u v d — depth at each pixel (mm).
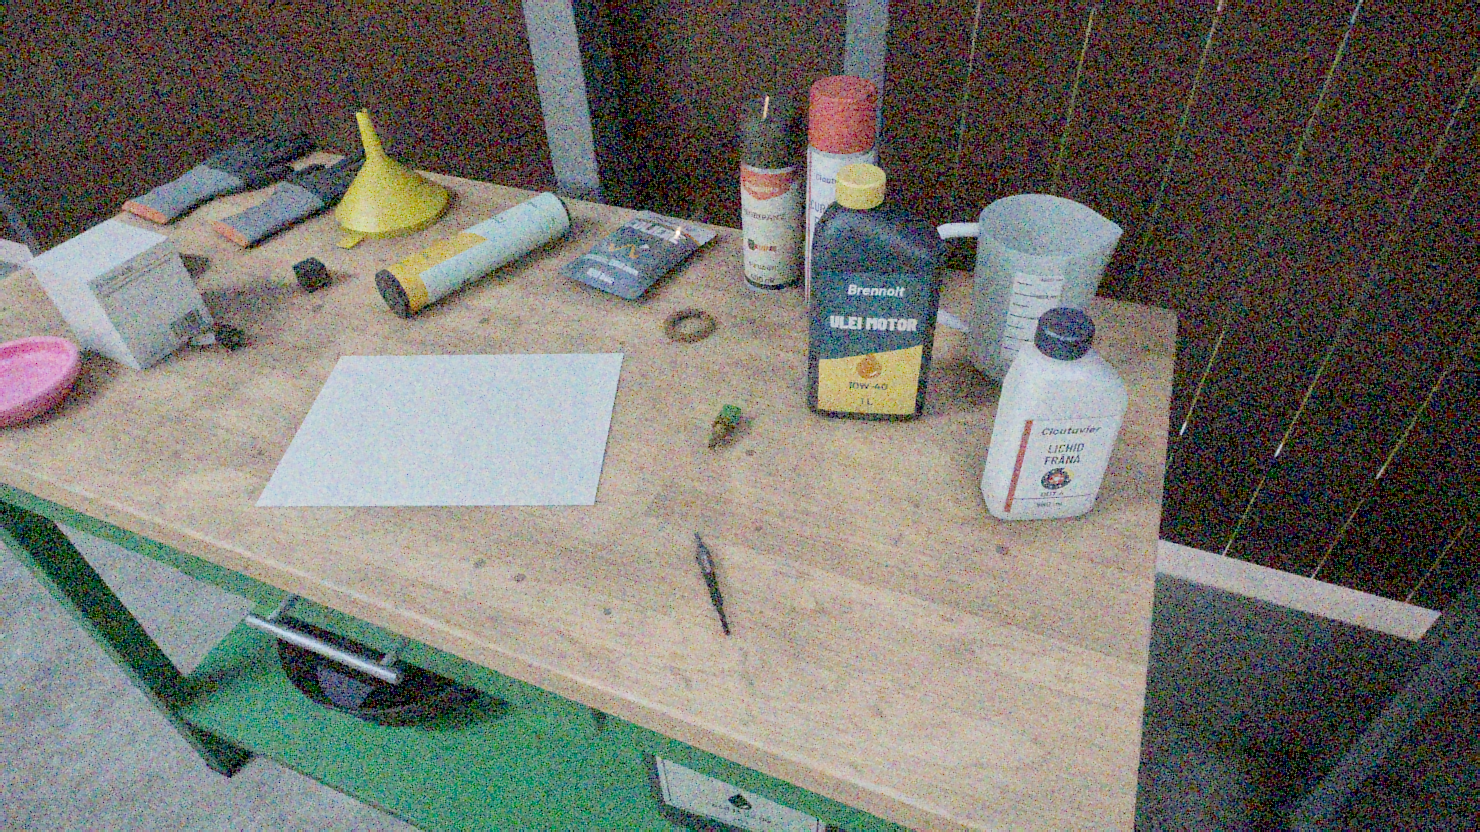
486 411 853
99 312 872
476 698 1363
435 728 1328
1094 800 561
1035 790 567
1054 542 716
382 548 732
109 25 1471
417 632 698
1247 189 953
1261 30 856
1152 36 895
